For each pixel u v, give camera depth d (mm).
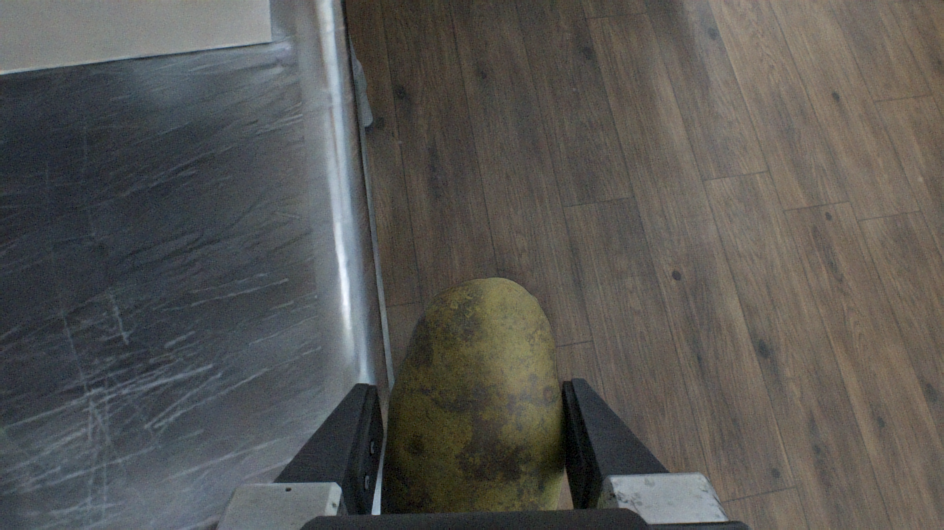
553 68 1280
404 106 1230
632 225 1168
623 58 1298
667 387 1067
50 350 181
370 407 119
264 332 187
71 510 167
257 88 216
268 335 187
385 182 1171
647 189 1196
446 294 122
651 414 1050
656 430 1041
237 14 223
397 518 60
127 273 191
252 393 181
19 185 199
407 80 1251
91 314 186
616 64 1292
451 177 1182
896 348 1113
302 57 221
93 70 215
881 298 1145
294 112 213
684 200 1192
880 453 1047
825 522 1005
